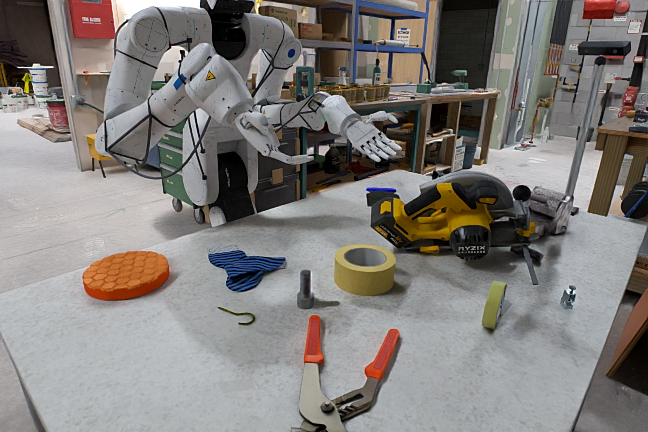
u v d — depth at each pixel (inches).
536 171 183.63
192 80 30.78
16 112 331.03
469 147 179.57
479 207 32.95
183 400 19.51
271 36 47.27
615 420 53.89
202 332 24.46
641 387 59.64
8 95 358.03
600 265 33.97
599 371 62.87
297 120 50.05
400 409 19.36
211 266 32.26
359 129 43.82
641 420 53.86
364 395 19.75
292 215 43.25
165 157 115.49
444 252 35.70
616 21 244.01
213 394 19.93
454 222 32.72
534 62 234.57
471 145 187.83
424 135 144.85
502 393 20.41
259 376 21.18
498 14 209.14
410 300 28.37
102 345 23.03
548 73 240.48
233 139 49.05
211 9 41.89
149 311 26.31
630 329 64.87
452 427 18.42
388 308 27.38
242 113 30.27
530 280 31.35
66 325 24.62
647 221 105.58
